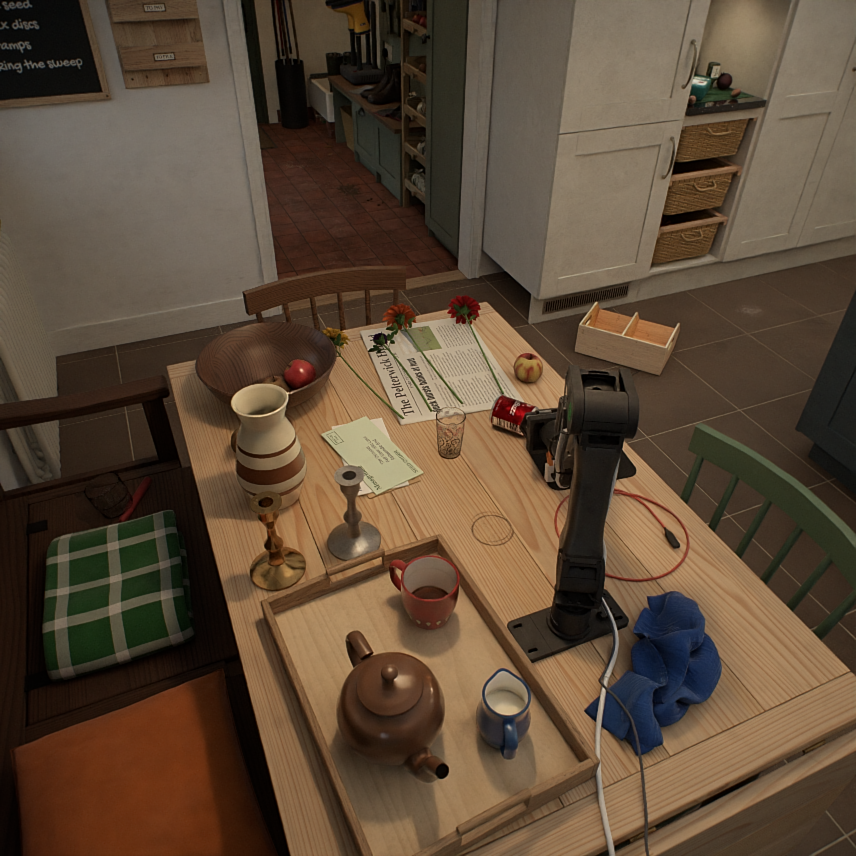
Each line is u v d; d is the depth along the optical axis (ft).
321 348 5.304
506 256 11.109
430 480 4.578
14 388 6.494
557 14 8.459
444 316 6.202
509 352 5.774
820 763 3.287
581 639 3.631
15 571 5.179
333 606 3.764
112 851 3.414
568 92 8.731
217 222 9.845
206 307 10.463
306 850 2.871
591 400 3.066
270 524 3.701
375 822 2.931
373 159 15.303
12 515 5.609
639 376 9.906
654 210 10.390
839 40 9.952
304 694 3.251
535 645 3.598
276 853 3.604
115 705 4.388
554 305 10.903
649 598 3.878
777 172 10.963
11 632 4.778
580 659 3.579
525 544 4.169
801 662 3.591
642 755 3.203
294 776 3.099
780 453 8.678
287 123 18.255
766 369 10.107
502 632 3.536
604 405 3.055
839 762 3.347
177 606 4.657
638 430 8.971
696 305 11.516
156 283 10.005
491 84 10.196
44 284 9.411
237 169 9.536
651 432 8.946
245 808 3.663
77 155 8.684
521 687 3.120
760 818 3.375
